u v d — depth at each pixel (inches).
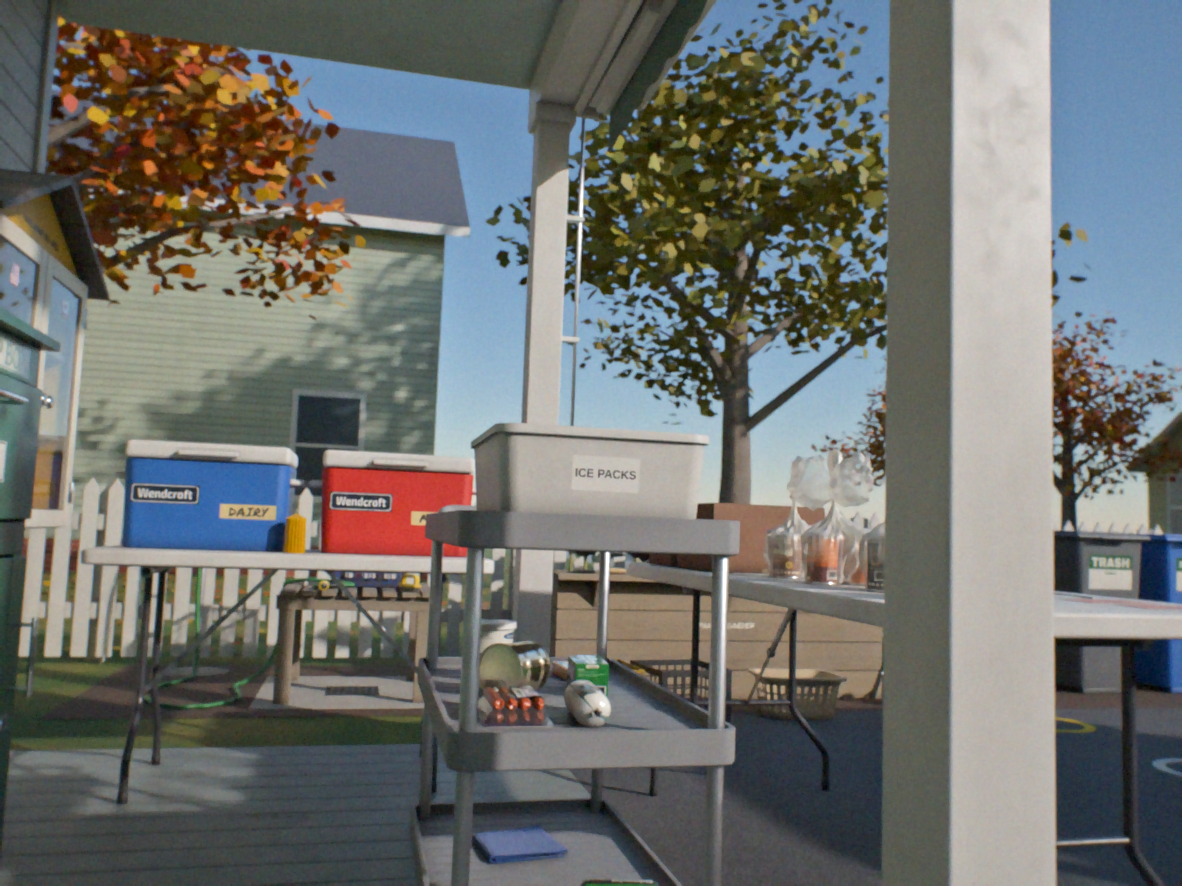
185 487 117.75
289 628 171.60
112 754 131.06
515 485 57.83
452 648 227.29
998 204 40.72
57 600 207.93
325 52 151.95
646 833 105.19
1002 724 38.80
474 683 56.05
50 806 107.28
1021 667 39.22
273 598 218.57
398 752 138.14
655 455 59.88
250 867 90.64
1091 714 190.60
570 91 145.32
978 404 39.71
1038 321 40.73
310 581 187.10
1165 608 69.52
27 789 113.25
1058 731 171.57
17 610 69.28
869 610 67.46
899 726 41.63
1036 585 39.69
